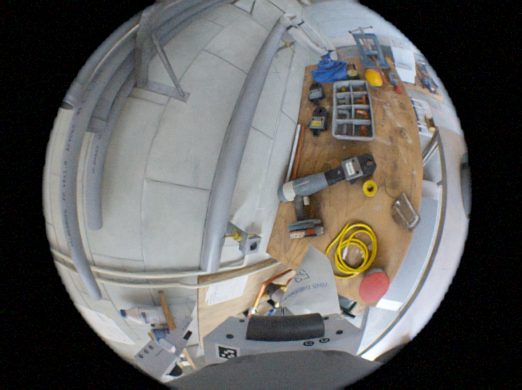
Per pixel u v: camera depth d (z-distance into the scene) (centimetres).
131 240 23.9
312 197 49.9
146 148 24.1
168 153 28.4
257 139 46.4
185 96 26.4
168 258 32.2
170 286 31.0
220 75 30.9
